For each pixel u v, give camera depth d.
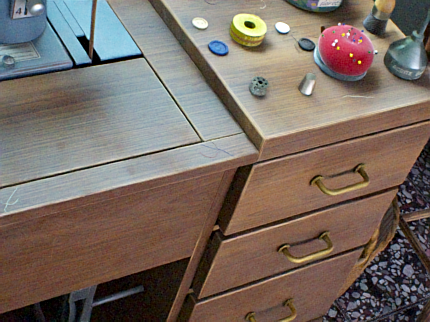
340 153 1.139
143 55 1.102
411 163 1.261
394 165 1.239
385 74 1.165
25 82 1.015
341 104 1.101
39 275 1.033
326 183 1.177
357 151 1.157
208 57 1.095
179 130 1.027
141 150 0.990
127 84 1.056
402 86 1.157
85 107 1.013
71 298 1.209
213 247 1.169
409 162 1.256
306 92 1.093
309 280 1.373
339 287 1.452
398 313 1.956
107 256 1.076
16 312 1.461
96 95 1.030
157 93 1.059
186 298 1.269
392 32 1.234
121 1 1.159
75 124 0.991
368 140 1.151
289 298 1.383
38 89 1.013
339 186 1.202
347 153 1.148
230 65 1.096
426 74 1.188
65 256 1.032
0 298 1.026
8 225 0.937
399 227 2.134
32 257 1.000
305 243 1.274
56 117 0.991
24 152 0.945
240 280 1.254
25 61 1.028
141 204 1.034
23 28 1.037
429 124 1.204
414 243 1.906
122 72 1.068
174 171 0.982
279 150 1.056
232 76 1.083
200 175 1.009
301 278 1.352
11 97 0.993
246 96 1.065
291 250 1.267
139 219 1.054
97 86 1.041
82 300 1.266
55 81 1.028
